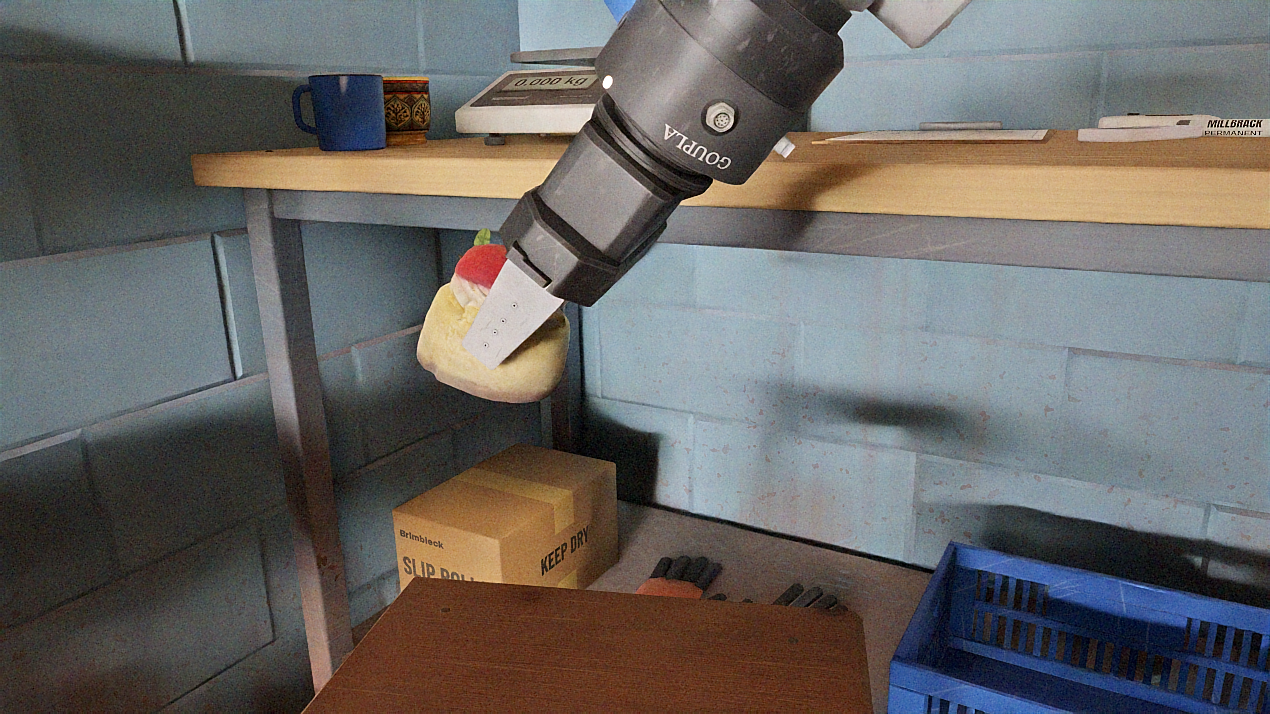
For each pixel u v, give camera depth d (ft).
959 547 3.746
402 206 3.047
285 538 4.156
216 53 3.560
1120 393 4.000
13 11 2.923
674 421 5.290
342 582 3.952
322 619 3.891
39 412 3.146
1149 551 4.110
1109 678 3.562
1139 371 3.938
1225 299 3.707
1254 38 3.442
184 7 3.425
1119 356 3.970
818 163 2.115
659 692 1.633
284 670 4.249
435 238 4.801
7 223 2.982
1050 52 3.817
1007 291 4.140
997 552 3.685
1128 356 3.954
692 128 1.172
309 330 3.623
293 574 4.224
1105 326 3.965
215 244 3.673
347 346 4.359
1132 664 3.519
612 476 4.608
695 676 1.677
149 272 3.429
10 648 3.157
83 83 3.138
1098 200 1.829
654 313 5.166
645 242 1.405
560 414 5.440
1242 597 3.957
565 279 1.244
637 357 5.306
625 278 5.210
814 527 4.982
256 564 4.030
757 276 4.773
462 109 3.486
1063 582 3.558
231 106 3.643
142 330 3.434
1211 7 3.484
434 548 4.045
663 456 5.395
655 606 1.915
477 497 4.242
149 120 3.357
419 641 1.807
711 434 5.177
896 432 4.595
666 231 2.541
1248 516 3.865
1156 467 4.001
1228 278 1.876
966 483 4.473
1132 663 3.518
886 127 4.233
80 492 3.306
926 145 2.799
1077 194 1.846
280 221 3.438
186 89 3.468
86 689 3.416
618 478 5.618
